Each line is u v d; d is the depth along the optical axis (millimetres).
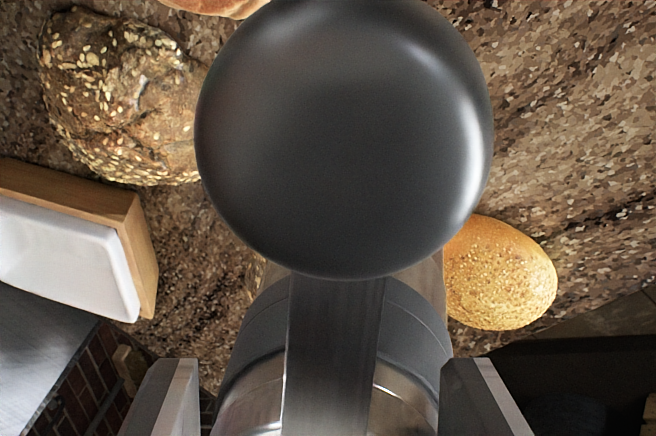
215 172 89
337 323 127
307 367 132
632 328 1839
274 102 84
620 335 1878
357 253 91
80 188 582
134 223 574
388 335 186
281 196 89
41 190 577
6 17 513
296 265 94
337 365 131
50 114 508
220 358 705
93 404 2345
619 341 1876
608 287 478
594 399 2002
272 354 183
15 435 771
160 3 458
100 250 607
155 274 628
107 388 2400
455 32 89
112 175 517
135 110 474
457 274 466
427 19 85
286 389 134
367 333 127
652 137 399
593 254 465
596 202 439
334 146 85
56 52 479
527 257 459
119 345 2357
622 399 1967
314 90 83
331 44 82
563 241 467
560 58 389
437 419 181
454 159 85
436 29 85
